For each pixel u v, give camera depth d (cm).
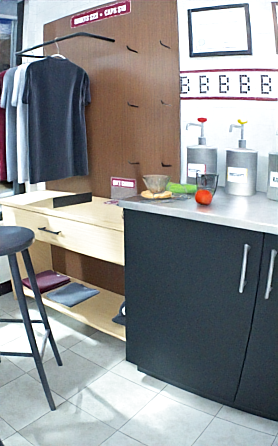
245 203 131.4
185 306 132.6
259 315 113.3
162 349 144.9
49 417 133.2
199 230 121.9
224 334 123.9
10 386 151.8
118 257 165.5
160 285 138.0
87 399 146.6
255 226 106.2
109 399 146.9
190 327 133.2
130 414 136.9
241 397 124.1
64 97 186.7
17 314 222.4
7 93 181.2
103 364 173.6
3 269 247.1
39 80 172.7
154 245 135.6
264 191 156.9
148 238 136.7
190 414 135.0
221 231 116.6
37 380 158.3
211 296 124.3
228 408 136.2
